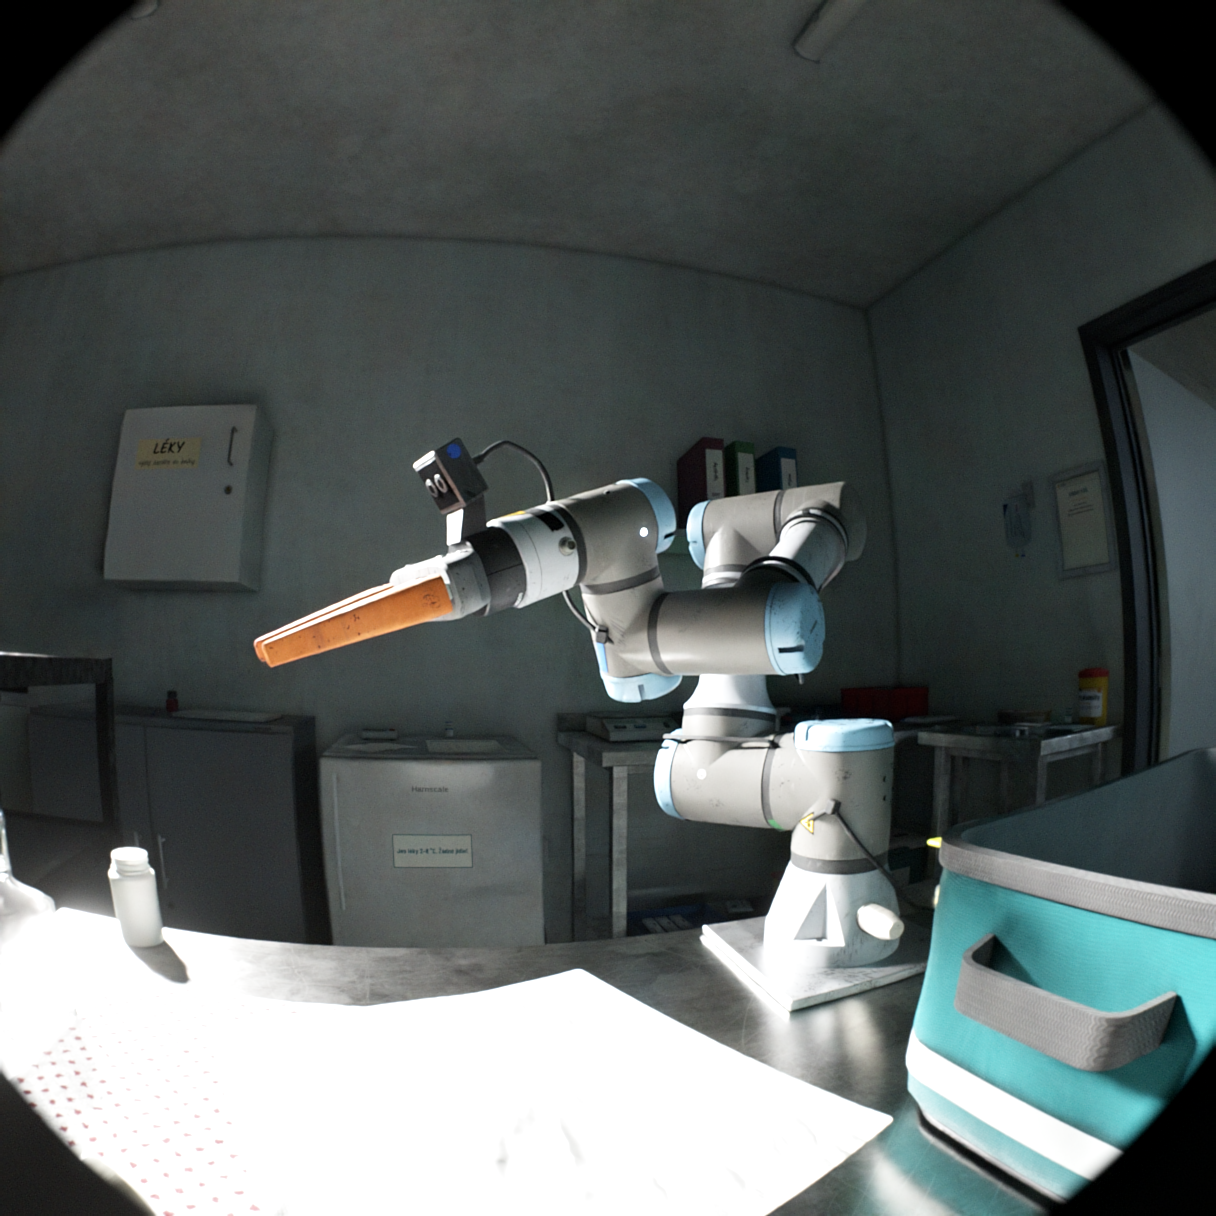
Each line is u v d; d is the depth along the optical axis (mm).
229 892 1580
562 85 1556
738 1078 346
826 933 505
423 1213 205
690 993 484
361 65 1375
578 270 2480
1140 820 364
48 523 1877
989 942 242
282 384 2160
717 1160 261
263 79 1333
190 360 2072
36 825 1059
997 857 253
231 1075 292
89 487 1936
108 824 1194
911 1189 206
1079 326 1626
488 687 2255
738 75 1481
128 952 429
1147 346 1883
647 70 1488
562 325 2440
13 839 923
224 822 1602
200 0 940
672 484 2486
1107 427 1574
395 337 2277
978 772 2154
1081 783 1667
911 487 2602
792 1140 271
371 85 1469
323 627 363
